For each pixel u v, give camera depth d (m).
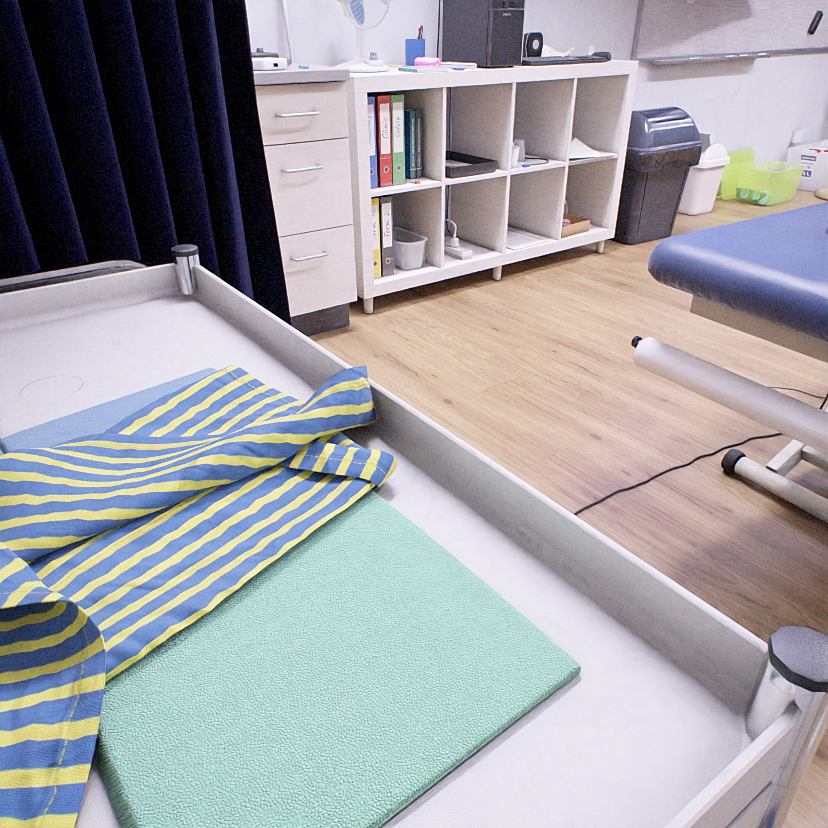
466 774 0.217
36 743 0.217
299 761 0.215
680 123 3.458
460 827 0.203
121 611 0.265
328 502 0.324
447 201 3.277
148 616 0.259
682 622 0.254
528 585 0.289
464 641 0.256
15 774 0.210
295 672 0.244
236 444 0.339
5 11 0.567
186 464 0.330
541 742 0.226
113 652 0.242
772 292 1.130
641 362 1.402
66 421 0.399
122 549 0.299
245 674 0.243
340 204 2.396
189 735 0.223
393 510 0.325
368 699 0.234
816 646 0.212
